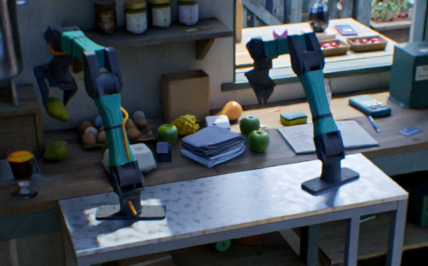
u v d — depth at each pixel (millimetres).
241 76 3162
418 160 2865
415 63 3048
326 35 3602
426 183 3221
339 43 3476
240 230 2277
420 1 3284
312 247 2924
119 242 2170
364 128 2947
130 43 2698
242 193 2428
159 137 2785
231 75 3086
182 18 2838
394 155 2819
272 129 2939
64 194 2477
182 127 2853
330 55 3390
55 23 2777
